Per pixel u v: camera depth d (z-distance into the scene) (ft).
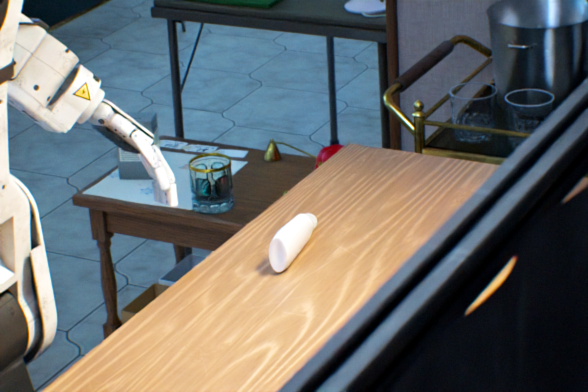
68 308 12.624
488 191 2.913
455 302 2.662
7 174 6.110
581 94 3.330
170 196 6.938
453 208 7.608
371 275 7.024
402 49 10.562
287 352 6.450
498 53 9.250
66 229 13.982
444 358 2.464
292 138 15.592
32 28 6.621
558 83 9.168
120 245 13.619
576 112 3.273
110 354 6.523
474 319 2.518
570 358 2.988
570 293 2.936
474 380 2.558
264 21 11.800
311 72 17.290
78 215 14.238
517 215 2.857
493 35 9.248
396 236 7.367
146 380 6.315
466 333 2.506
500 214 2.821
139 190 10.706
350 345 2.450
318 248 7.302
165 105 16.639
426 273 2.679
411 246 7.263
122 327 6.727
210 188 10.212
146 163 7.062
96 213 10.746
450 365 2.486
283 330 6.618
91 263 13.335
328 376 2.392
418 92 10.629
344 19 11.496
